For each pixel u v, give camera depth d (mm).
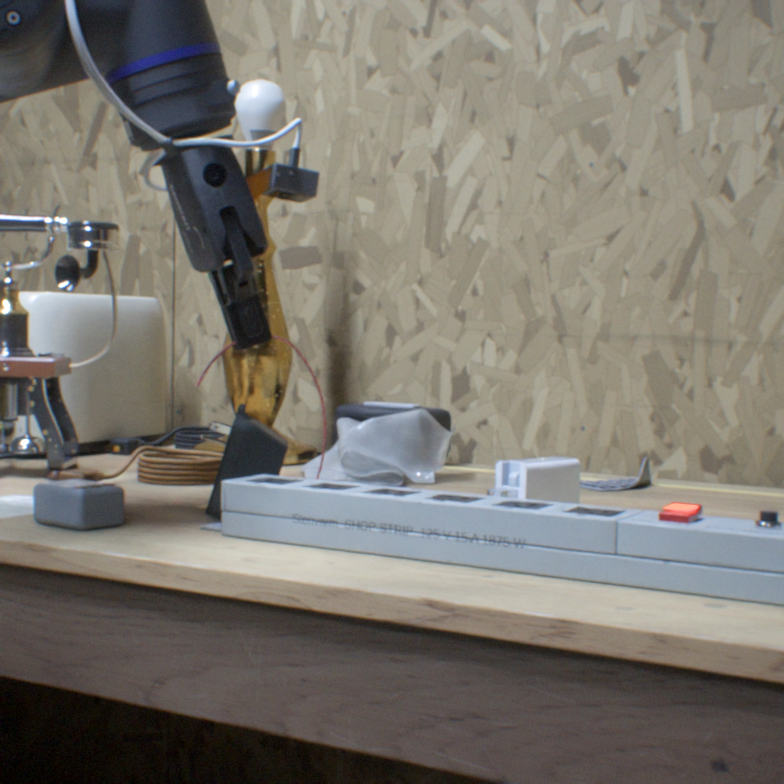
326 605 804
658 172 1425
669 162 1418
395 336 1600
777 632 699
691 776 704
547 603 760
